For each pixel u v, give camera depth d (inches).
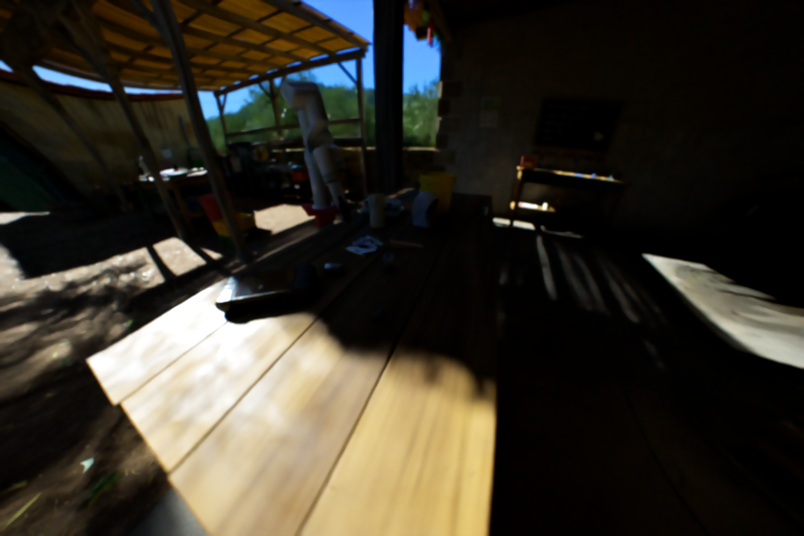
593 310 60.03
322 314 17.72
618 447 28.80
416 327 16.42
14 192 152.88
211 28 79.61
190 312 16.85
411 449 9.32
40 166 120.29
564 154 112.43
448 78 115.92
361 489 7.82
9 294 59.33
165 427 8.84
